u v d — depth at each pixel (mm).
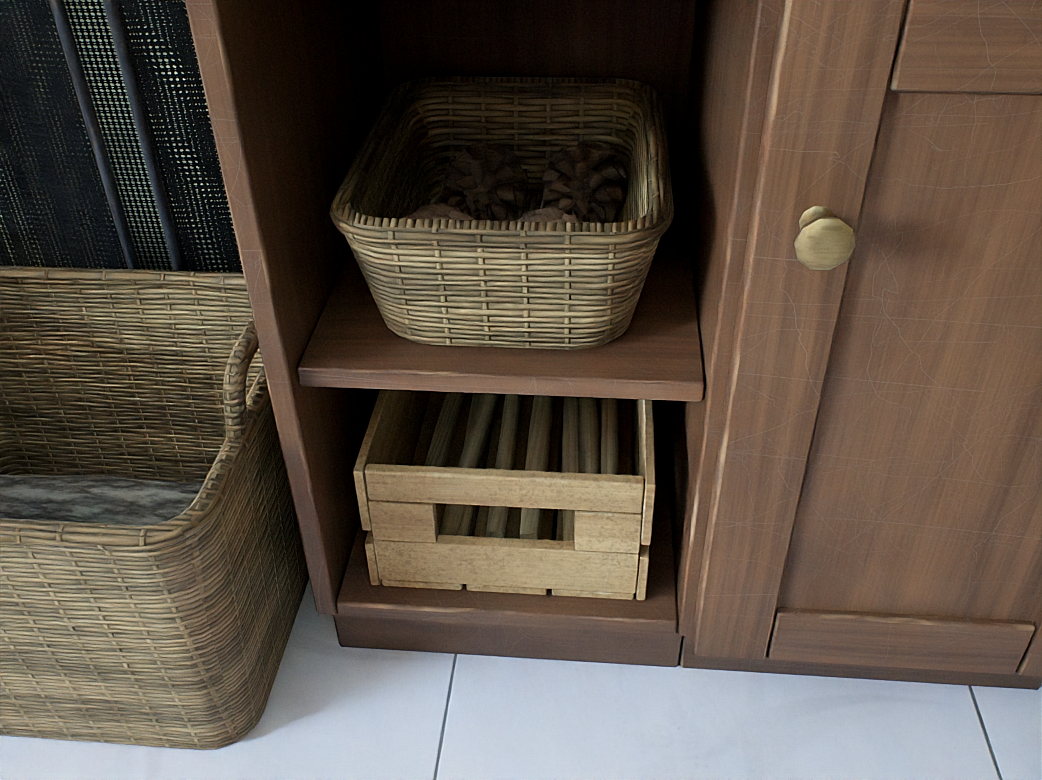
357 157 697
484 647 870
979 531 676
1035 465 636
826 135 509
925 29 474
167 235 955
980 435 626
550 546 778
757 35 503
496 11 869
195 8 520
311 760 800
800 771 784
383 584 818
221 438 980
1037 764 784
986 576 701
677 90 897
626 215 760
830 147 513
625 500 735
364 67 839
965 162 518
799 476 651
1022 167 517
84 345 934
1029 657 739
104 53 948
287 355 660
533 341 678
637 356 679
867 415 624
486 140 838
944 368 598
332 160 751
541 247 610
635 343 692
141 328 917
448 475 738
